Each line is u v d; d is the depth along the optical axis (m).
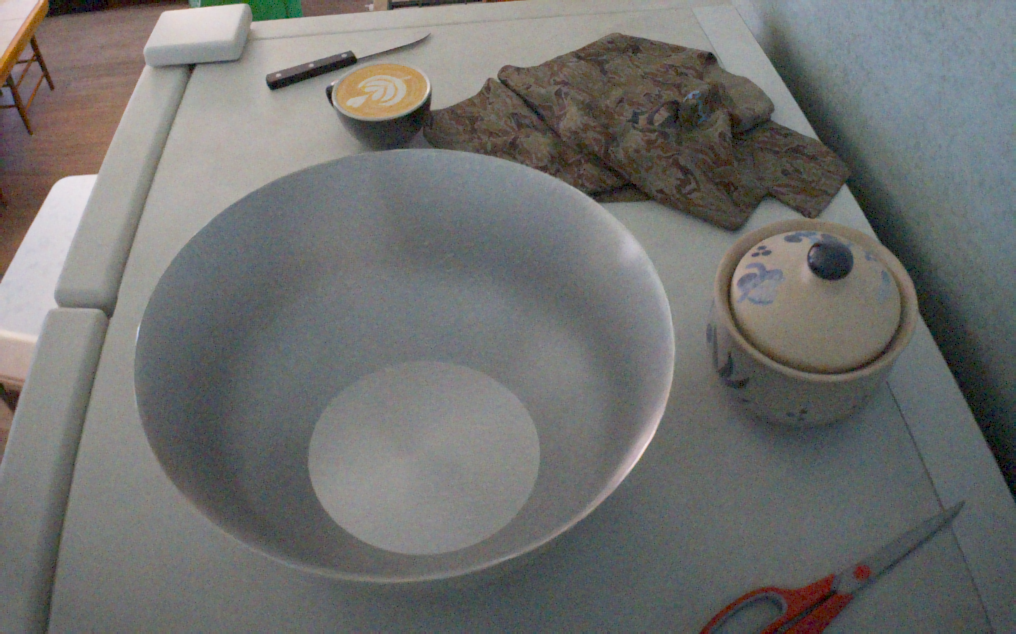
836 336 0.454
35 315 1.471
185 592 0.388
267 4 3.838
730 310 0.502
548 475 0.468
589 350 0.505
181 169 0.736
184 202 0.697
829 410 0.459
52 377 0.518
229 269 0.487
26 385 0.508
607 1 1.001
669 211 0.691
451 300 0.563
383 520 0.446
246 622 0.377
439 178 0.542
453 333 0.559
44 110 3.739
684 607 0.394
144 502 0.440
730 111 0.760
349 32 0.950
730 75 0.857
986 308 0.556
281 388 0.502
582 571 0.420
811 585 0.388
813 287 0.477
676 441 0.499
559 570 0.421
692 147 0.723
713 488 0.466
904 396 0.511
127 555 0.403
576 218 0.504
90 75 4.016
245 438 0.454
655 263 0.640
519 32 0.942
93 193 0.703
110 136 3.568
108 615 0.362
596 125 0.722
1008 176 0.532
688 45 0.915
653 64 0.879
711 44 0.919
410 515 0.450
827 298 0.471
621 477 0.337
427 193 0.546
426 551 0.428
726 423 0.509
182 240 0.656
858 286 0.478
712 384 0.538
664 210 0.692
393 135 0.727
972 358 0.571
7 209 3.095
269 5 3.849
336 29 0.953
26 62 3.735
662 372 0.394
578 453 0.463
